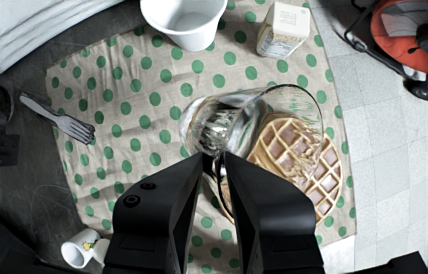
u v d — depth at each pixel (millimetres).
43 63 328
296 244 67
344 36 1066
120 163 341
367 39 1114
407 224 1231
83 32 321
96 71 326
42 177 351
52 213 358
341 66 1143
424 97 1065
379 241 1250
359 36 1115
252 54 316
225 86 323
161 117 331
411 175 1193
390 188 1208
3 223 370
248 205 84
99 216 353
